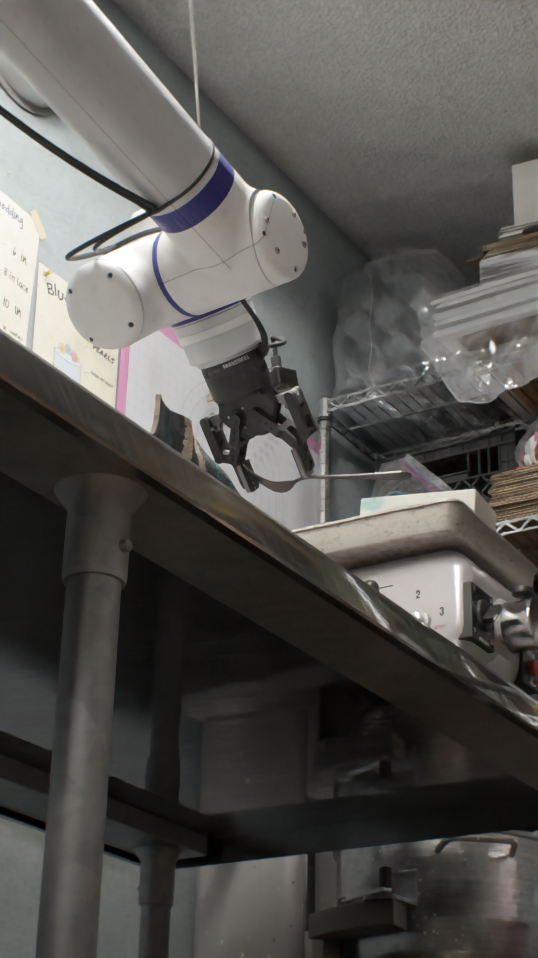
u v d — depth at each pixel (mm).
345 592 1467
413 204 3590
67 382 1174
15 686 1806
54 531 1430
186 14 3071
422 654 1577
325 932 2316
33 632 1654
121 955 2476
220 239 1727
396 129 3359
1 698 1845
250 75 3221
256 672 1745
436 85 3234
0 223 2601
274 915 2488
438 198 3568
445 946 2271
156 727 1926
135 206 2961
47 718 1906
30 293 2629
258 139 3400
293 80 3231
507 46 3127
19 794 2097
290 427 1994
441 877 2308
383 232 3688
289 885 2498
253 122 3351
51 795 1175
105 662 1214
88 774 1174
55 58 1577
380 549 2578
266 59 3178
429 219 3638
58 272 2712
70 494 1268
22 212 2659
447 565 2525
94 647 1214
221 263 1748
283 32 3109
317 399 3410
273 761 2038
